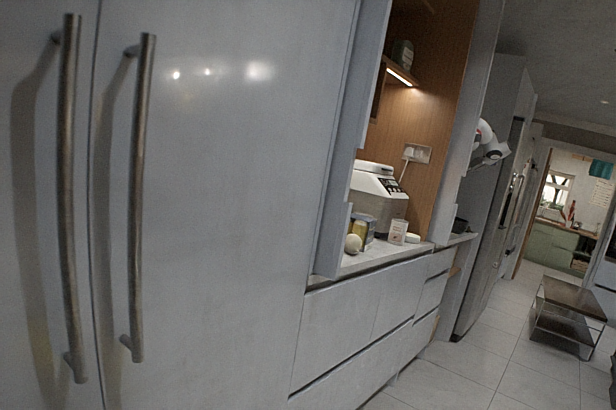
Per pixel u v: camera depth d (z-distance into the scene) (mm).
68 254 437
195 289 725
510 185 2561
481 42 1514
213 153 642
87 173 477
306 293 1096
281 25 642
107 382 618
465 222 2335
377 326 1639
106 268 550
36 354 491
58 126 374
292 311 1043
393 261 1655
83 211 487
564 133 4525
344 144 919
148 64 427
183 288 699
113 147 489
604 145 4273
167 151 565
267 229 839
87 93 427
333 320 1269
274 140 753
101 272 545
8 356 454
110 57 430
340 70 834
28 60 350
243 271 823
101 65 426
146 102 449
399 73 1522
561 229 6968
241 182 724
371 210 1674
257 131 706
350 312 1358
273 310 968
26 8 322
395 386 2269
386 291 1580
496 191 2572
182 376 774
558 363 2985
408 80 1617
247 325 901
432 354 2752
